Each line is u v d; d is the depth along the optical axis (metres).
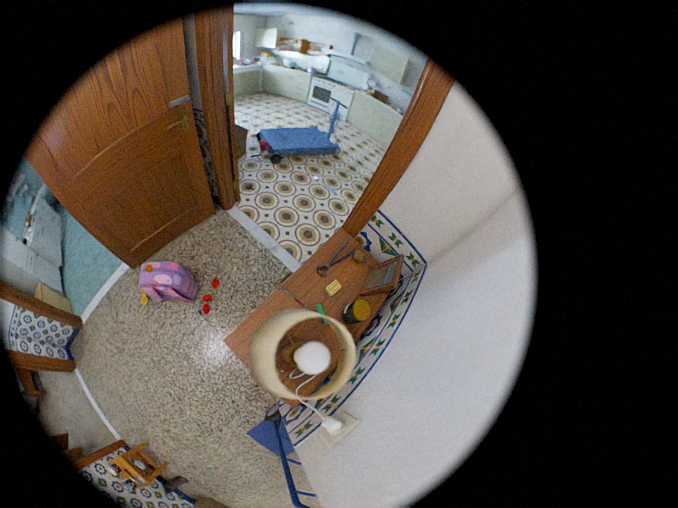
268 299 0.655
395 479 0.070
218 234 1.633
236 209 1.727
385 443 0.156
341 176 1.975
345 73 1.805
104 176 0.669
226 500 0.742
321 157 2.077
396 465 0.094
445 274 0.357
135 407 1.078
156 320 1.366
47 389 0.753
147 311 1.383
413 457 0.084
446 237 0.389
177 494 0.636
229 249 1.591
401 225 0.532
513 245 0.084
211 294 1.462
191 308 1.418
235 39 1.459
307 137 2.119
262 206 1.750
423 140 0.256
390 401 0.244
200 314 1.393
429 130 0.219
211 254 1.570
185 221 1.513
